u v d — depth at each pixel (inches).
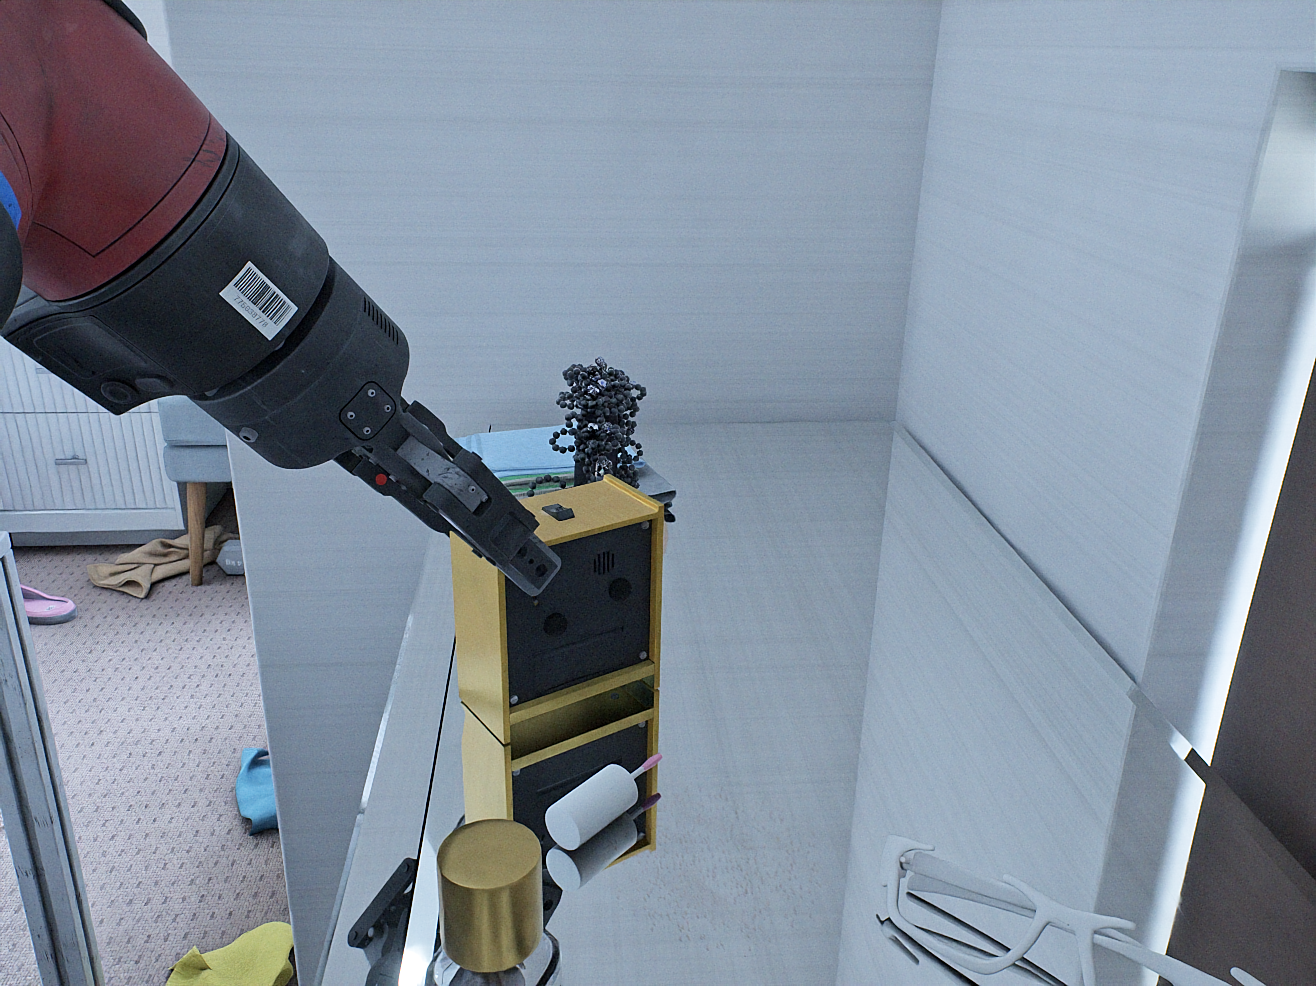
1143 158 23.85
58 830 41.06
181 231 13.81
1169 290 22.88
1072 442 27.19
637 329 39.24
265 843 65.92
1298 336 21.50
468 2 34.81
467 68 35.53
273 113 35.58
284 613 42.38
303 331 15.61
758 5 35.53
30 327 14.90
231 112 35.48
